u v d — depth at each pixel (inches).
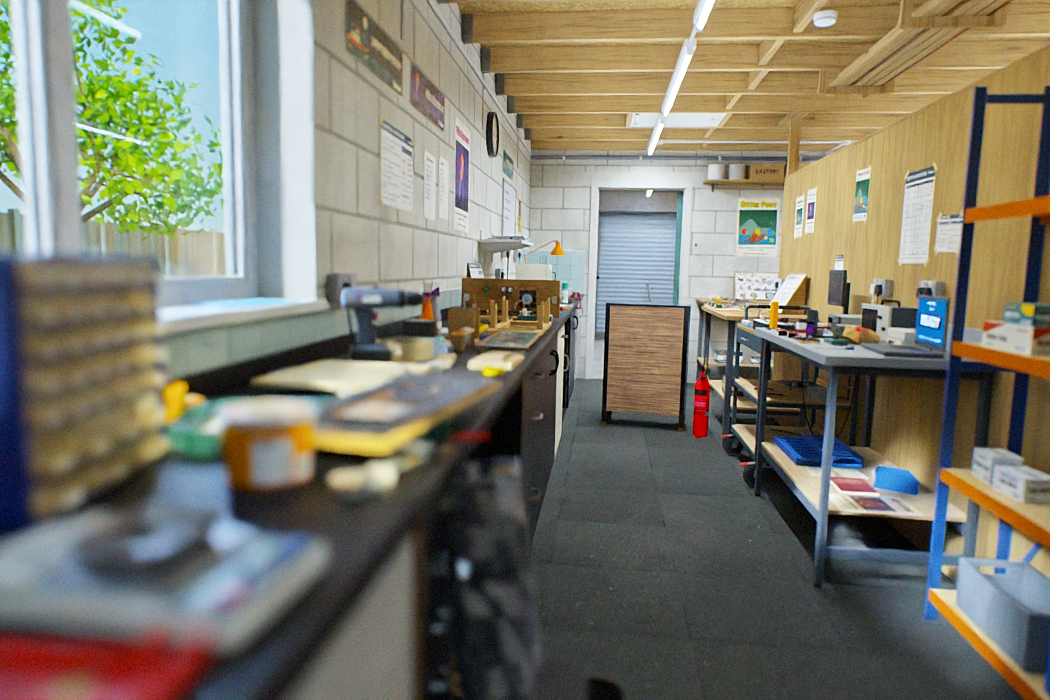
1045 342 76.69
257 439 32.84
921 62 160.36
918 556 102.94
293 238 77.87
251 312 62.35
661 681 80.32
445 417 45.14
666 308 201.08
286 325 70.89
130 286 36.27
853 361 99.01
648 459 173.45
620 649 86.86
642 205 438.66
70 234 51.03
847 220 161.27
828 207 175.50
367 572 26.75
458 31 145.80
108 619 20.75
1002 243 97.81
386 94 100.66
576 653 85.73
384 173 100.85
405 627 35.42
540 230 291.42
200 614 20.27
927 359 97.86
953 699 78.19
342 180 85.25
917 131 126.18
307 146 76.51
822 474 103.60
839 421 161.77
